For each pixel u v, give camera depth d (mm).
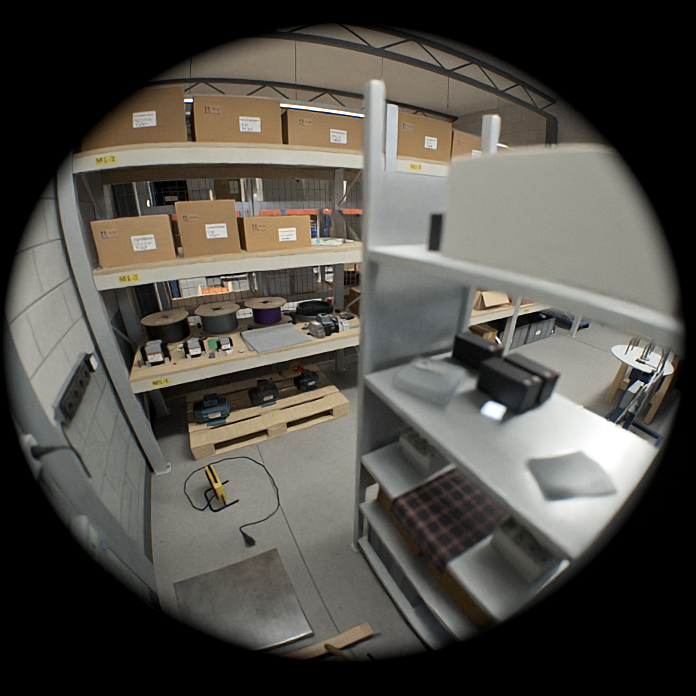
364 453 1097
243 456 2022
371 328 865
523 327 3502
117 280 1329
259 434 2202
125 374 1513
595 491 505
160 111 1149
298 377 2491
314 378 2546
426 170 1849
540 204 398
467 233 534
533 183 399
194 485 1776
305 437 2205
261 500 1698
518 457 607
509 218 450
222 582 1184
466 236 538
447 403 794
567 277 389
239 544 1436
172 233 1478
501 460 602
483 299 2775
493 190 463
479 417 737
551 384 759
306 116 1497
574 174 343
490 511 861
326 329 2062
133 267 1340
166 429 2253
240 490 1759
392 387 867
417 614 1040
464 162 499
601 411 2402
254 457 2016
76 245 1180
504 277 438
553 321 3830
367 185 692
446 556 736
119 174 1635
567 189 357
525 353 3489
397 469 1034
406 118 1722
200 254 1537
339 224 2454
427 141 1852
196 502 1661
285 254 1666
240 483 1809
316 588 1246
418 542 821
